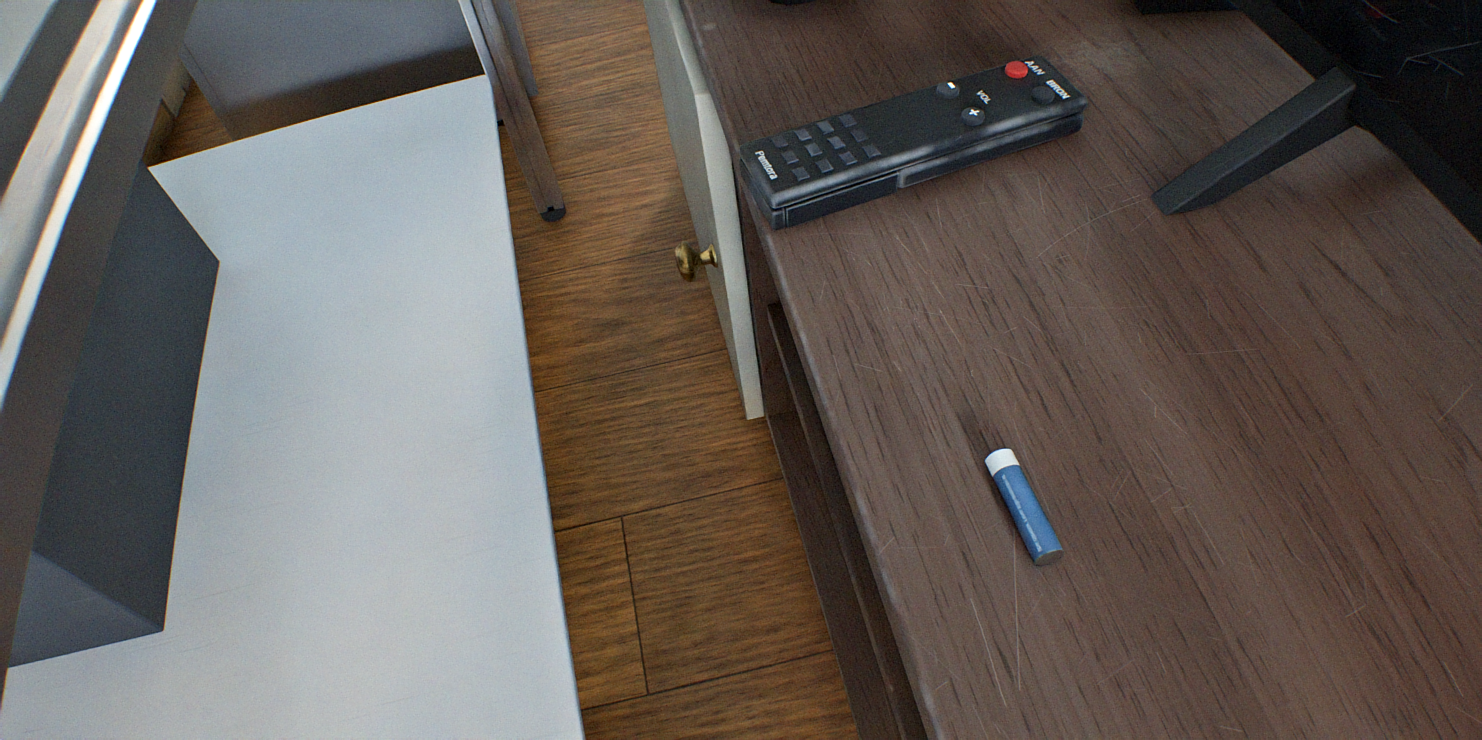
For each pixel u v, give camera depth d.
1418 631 0.258
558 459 0.946
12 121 0.110
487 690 0.566
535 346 1.051
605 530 0.886
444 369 0.743
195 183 0.956
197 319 0.788
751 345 0.718
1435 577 0.268
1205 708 0.253
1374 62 0.325
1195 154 0.405
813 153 0.396
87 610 0.562
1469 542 0.273
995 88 0.415
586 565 0.864
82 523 0.552
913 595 0.286
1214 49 0.457
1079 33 0.475
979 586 0.285
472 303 0.789
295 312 0.806
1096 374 0.333
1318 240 0.365
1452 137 0.296
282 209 0.906
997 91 0.413
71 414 0.571
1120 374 0.332
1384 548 0.276
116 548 0.582
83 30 0.134
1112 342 0.342
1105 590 0.280
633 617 0.826
